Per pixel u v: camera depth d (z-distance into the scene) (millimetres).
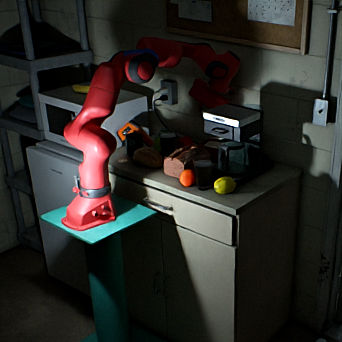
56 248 2999
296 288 2852
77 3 2864
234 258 2262
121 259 2360
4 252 3432
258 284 2509
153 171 2429
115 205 2335
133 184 2443
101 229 2148
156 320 2754
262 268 2496
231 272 2305
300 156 2519
